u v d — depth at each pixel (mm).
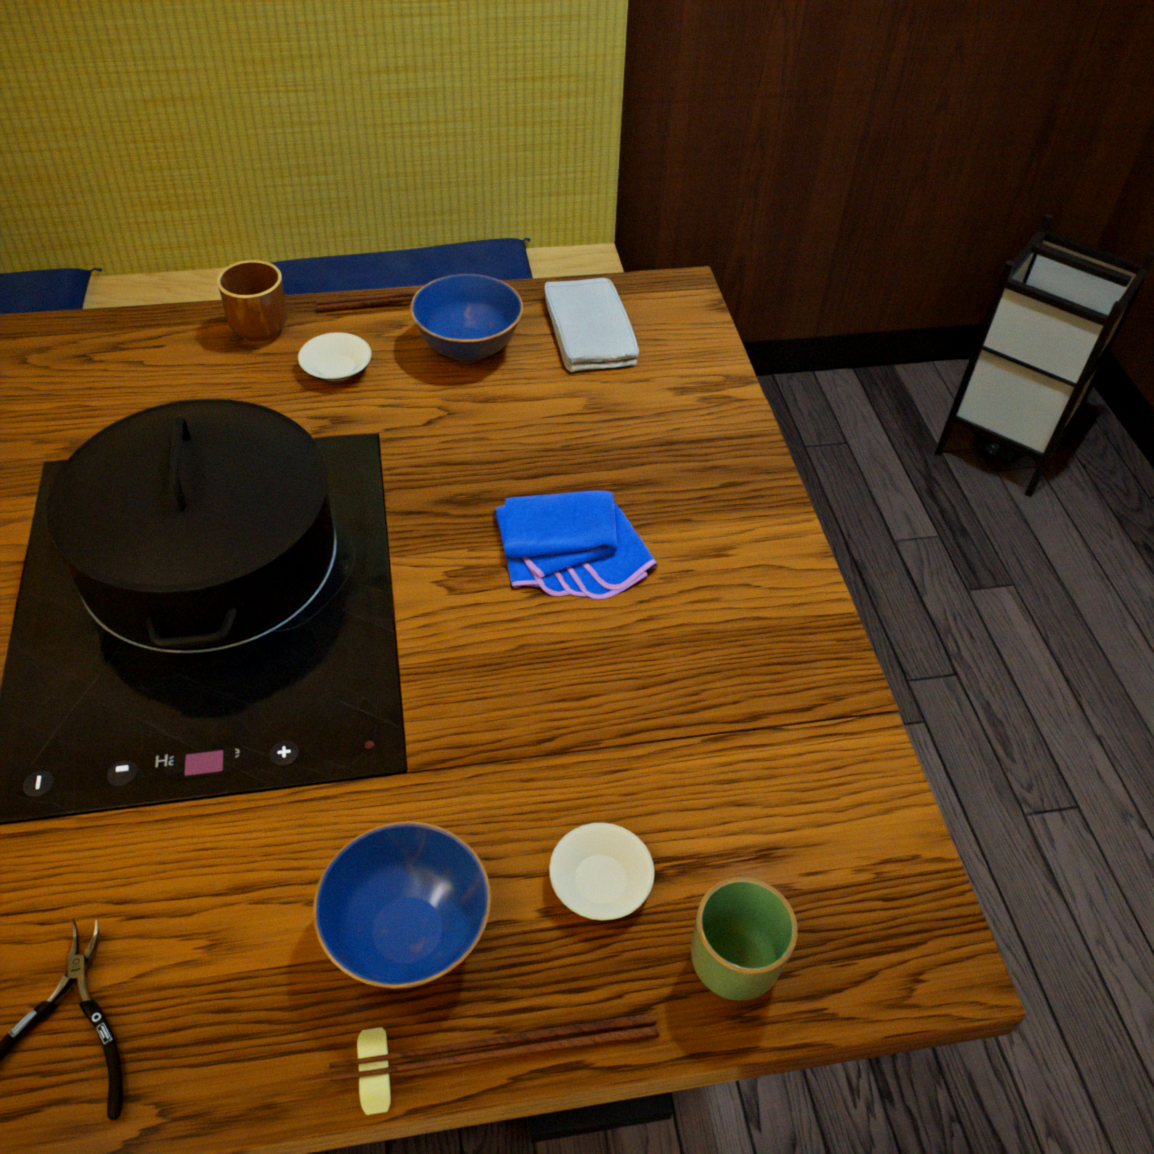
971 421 2173
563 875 877
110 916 857
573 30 1749
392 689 1001
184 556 966
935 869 907
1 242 1831
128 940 845
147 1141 756
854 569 2055
